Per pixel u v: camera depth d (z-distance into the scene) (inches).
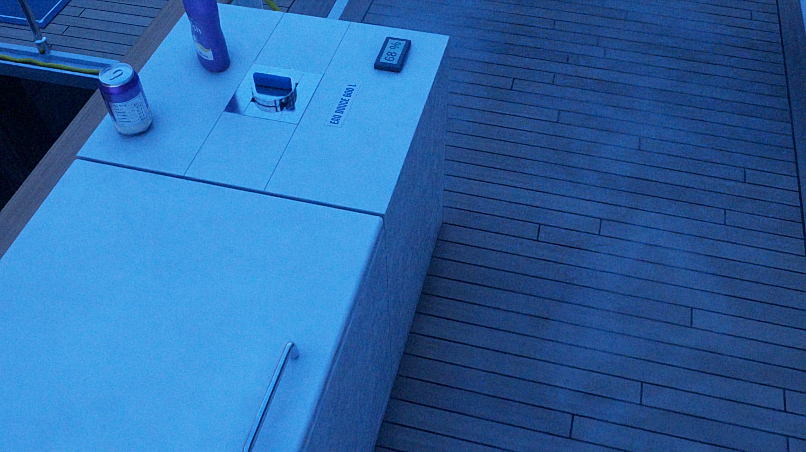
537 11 96.53
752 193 75.76
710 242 71.72
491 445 58.88
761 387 61.73
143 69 54.60
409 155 49.64
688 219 73.62
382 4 97.87
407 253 56.47
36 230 44.77
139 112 48.68
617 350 64.22
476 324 66.12
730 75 87.92
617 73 88.28
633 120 82.96
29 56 92.59
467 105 84.82
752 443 58.59
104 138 49.90
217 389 37.86
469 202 75.36
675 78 87.62
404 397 61.62
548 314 66.67
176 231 44.61
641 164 78.59
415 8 97.20
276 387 36.28
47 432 36.39
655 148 80.08
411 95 52.34
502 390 61.92
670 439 58.94
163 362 38.89
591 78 87.75
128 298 41.51
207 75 54.04
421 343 64.91
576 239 72.15
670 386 61.94
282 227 44.72
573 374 62.79
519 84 87.11
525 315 66.64
